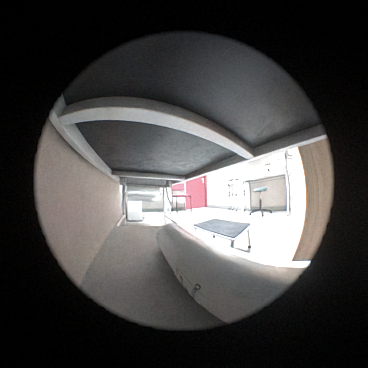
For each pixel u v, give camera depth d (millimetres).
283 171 900
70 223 119
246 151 213
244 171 2061
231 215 1679
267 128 137
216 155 333
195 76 66
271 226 690
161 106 106
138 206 1429
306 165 109
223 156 339
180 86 84
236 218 1408
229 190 2480
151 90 85
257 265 64
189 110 134
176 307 51
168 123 129
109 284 62
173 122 127
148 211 2332
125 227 505
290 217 639
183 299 77
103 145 201
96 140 166
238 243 606
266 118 110
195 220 1581
